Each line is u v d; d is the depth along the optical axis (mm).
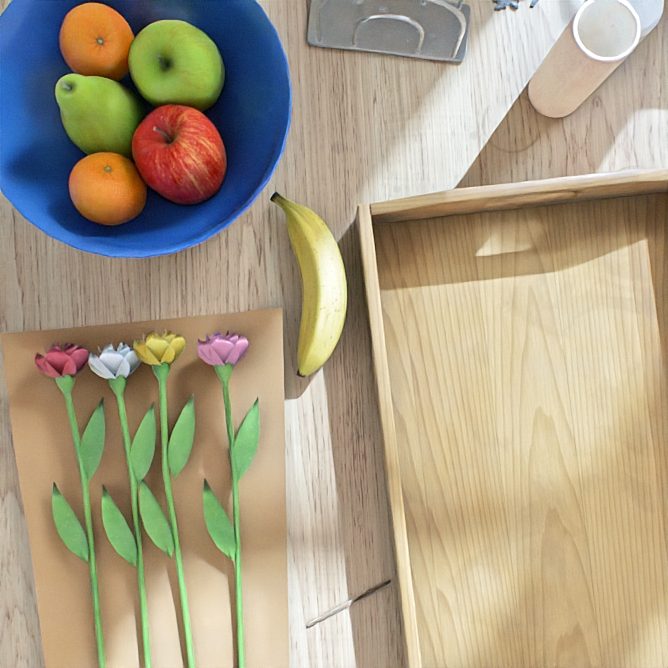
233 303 565
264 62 528
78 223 527
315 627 555
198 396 560
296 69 573
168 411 560
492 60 573
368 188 569
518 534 549
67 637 548
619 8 467
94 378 560
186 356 562
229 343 522
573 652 546
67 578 552
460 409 553
